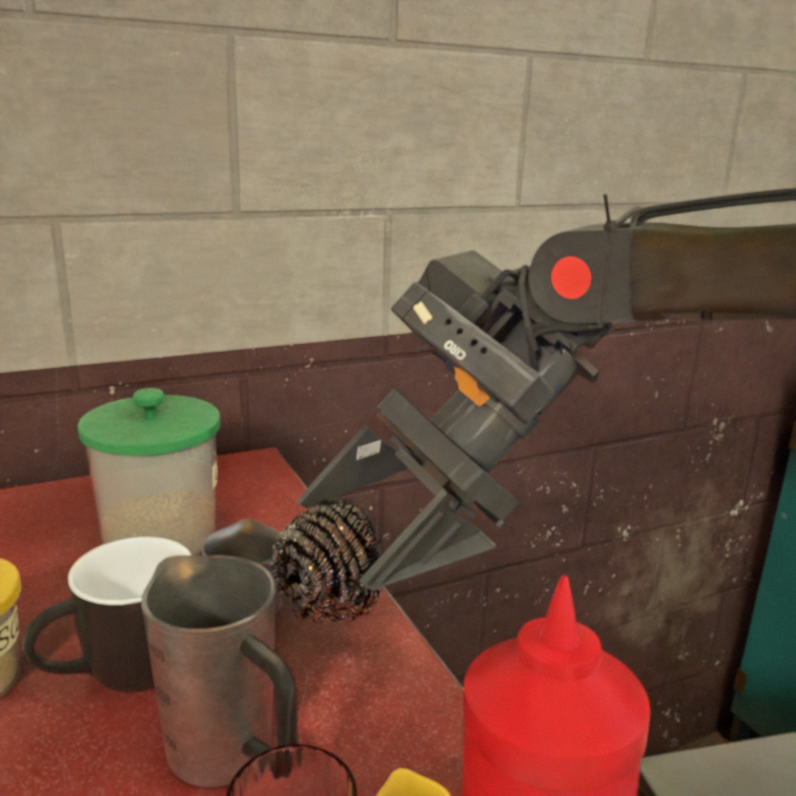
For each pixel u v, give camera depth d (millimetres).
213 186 909
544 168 1099
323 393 1063
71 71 808
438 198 1042
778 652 1607
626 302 473
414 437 522
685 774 609
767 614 1621
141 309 919
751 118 1237
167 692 480
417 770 526
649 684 1631
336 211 985
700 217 1259
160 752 533
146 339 934
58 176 835
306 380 1045
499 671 331
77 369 910
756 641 1656
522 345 526
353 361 1067
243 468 957
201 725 482
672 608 1578
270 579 506
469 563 1289
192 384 978
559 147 1098
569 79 1069
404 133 990
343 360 1060
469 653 1360
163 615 514
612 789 311
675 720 1720
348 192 984
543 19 1023
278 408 1041
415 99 982
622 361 1289
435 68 980
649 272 452
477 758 328
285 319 1003
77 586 585
